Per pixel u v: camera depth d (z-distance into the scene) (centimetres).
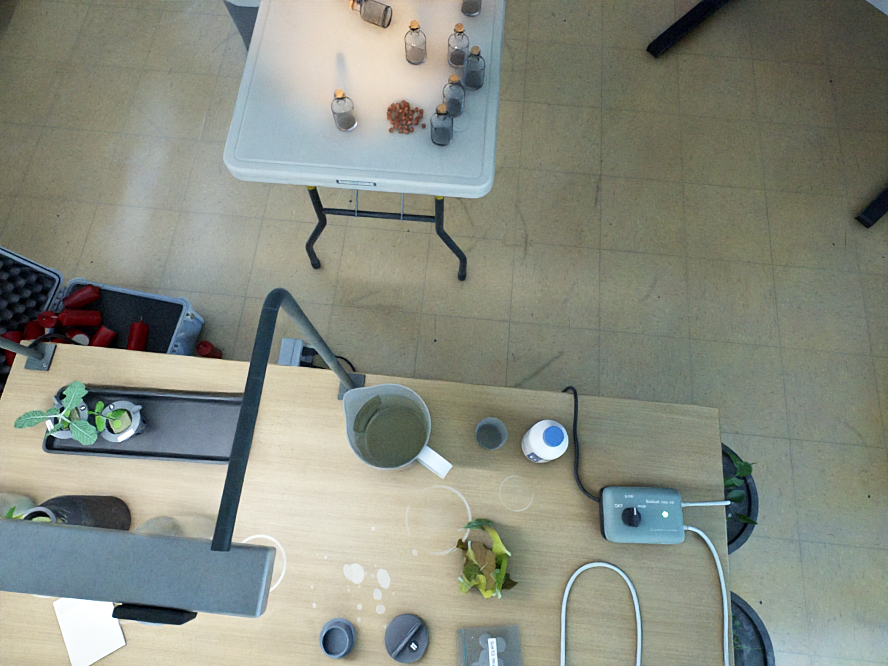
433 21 136.8
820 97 220.7
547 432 85.2
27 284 168.5
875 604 163.4
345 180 123.1
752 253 199.0
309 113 128.0
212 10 232.7
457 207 204.0
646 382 183.9
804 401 182.2
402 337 188.2
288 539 93.6
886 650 159.6
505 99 219.4
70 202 203.6
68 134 212.9
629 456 98.3
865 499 172.7
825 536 169.2
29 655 88.0
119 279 194.2
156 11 232.3
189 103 217.8
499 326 189.7
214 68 223.2
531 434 89.2
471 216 202.9
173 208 203.1
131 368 102.7
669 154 211.8
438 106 116.6
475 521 92.7
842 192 207.1
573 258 197.9
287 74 131.4
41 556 47.4
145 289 193.1
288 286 193.8
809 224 202.8
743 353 187.2
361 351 186.6
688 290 194.3
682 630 89.7
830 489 173.5
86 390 98.9
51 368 102.6
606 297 193.3
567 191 206.5
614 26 231.4
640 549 93.5
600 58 226.1
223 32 229.0
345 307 191.5
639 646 88.4
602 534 91.7
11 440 98.4
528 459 98.0
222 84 220.8
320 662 87.9
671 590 91.5
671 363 186.0
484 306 191.9
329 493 96.0
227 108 217.2
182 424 99.1
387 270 195.9
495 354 186.6
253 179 126.1
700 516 95.2
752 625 137.6
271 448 98.3
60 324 167.6
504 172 208.9
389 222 201.9
